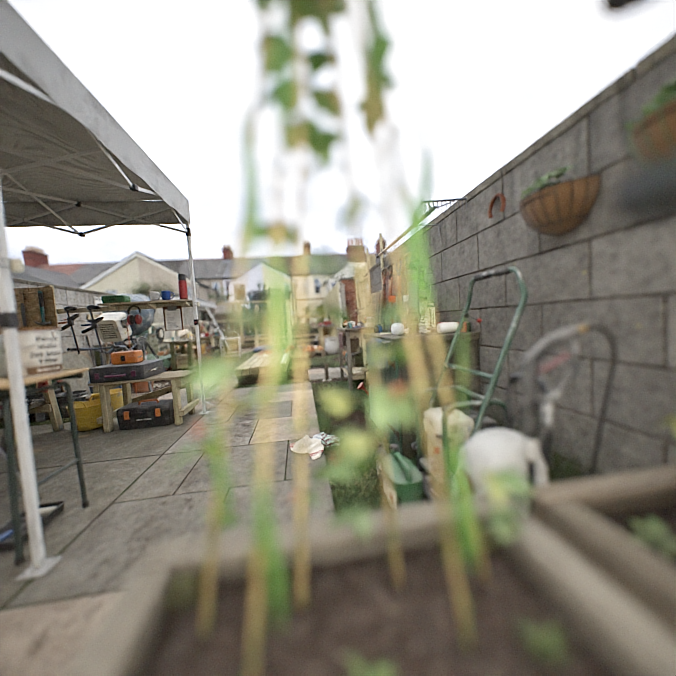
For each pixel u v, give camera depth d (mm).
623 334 988
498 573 534
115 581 1043
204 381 346
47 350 1315
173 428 2644
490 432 953
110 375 2581
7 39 1119
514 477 441
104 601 968
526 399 744
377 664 405
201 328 7742
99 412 2783
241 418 2804
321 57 495
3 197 2702
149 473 1828
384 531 564
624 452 1011
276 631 458
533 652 410
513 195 1433
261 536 338
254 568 386
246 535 572
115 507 1490
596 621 388
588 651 408
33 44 1235
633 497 638
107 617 423
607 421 1064
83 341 4417
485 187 1625
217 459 382
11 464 1145
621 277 981
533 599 482
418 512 607
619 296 995
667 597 410
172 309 2967
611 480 675
